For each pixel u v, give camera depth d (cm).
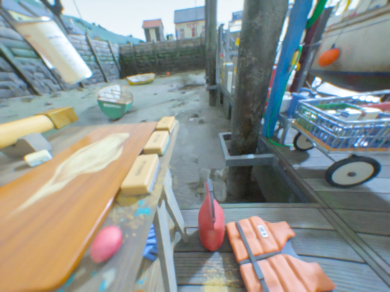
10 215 26.6
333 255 84.7
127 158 37.7
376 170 107.8
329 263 81.9
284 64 151.4
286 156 159.3
